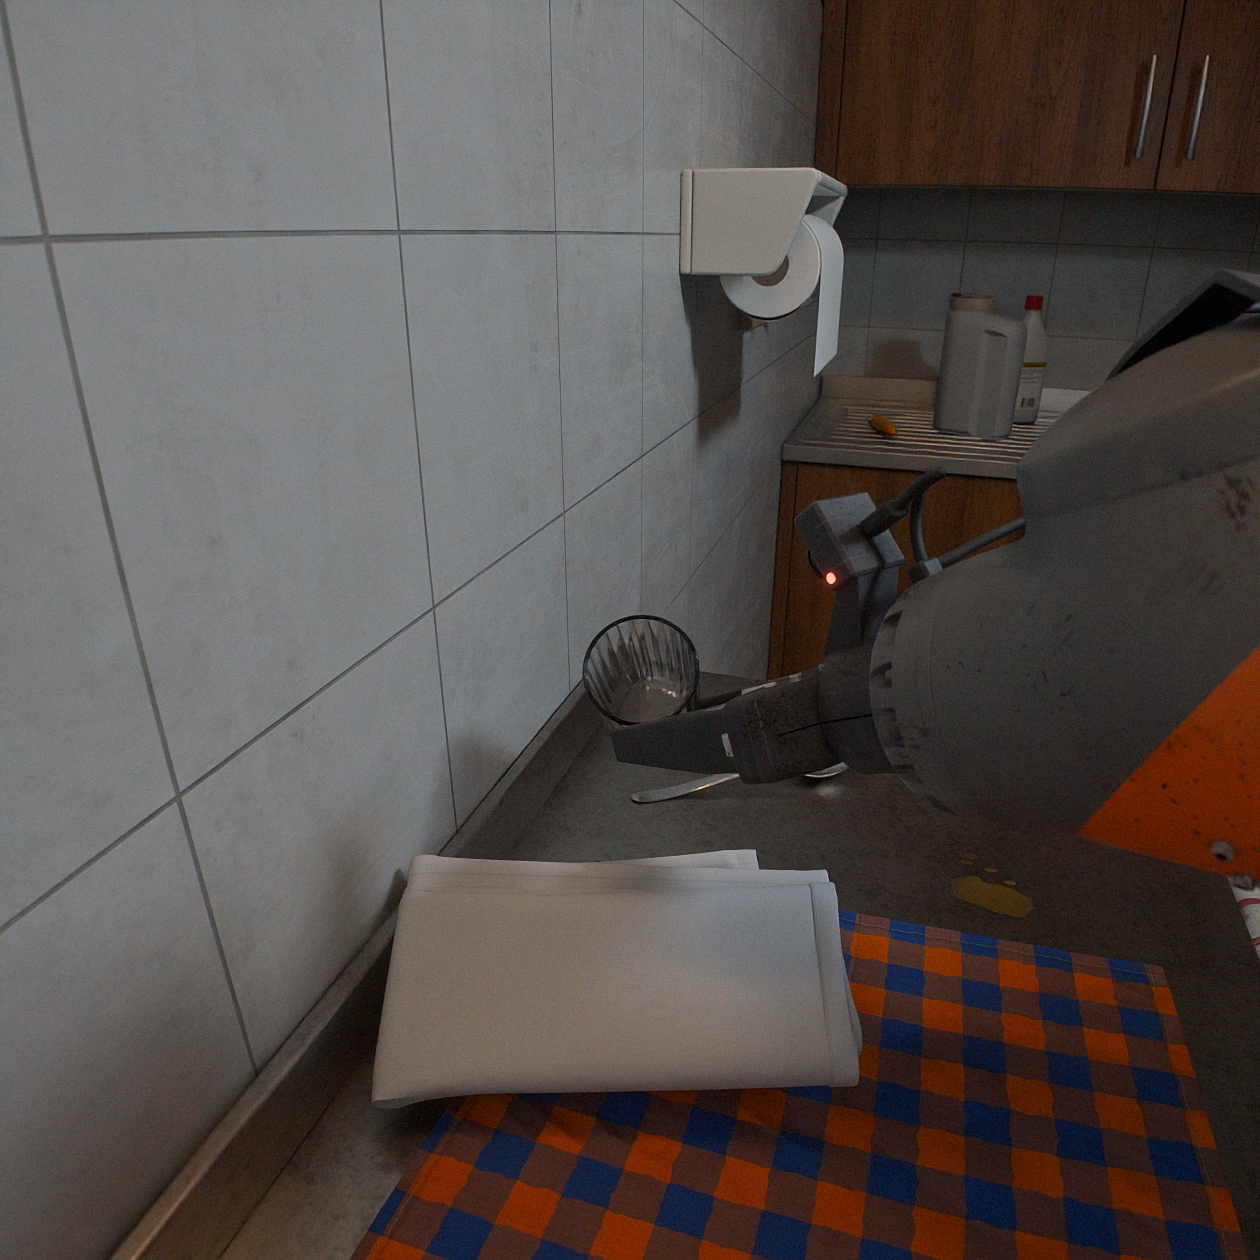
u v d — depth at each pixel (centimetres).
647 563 91.2
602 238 67.4
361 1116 42.8
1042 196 186.9
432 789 53.1
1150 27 138.9
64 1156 29.7
